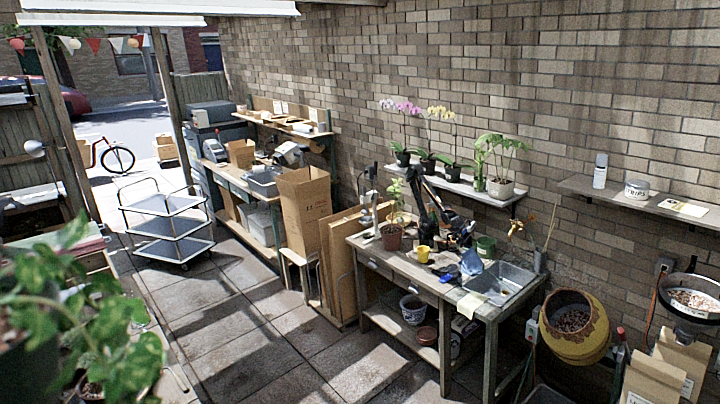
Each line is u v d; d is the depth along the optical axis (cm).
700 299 162.0
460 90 260.5
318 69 376.5
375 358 286.3
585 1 191.9
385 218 318.7
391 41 295.4
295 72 408.0
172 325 321.0
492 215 268.0
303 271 333.4
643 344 196.1
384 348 295.6
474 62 247.1
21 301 46.7
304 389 260.8
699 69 166.1
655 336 201.6
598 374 239.4
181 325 320.9
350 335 309.0
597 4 188.4
